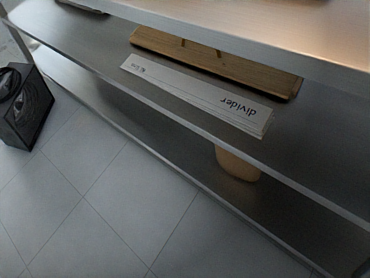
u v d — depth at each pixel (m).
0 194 1.213
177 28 0.445
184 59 0.775
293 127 0.577
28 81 1.297
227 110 0.642
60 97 1.504
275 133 0.581
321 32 0.331
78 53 0.983
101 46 0.968
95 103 1.191
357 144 0.520
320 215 0.697
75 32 1.080
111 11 0.557
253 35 0.361
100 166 1.149
